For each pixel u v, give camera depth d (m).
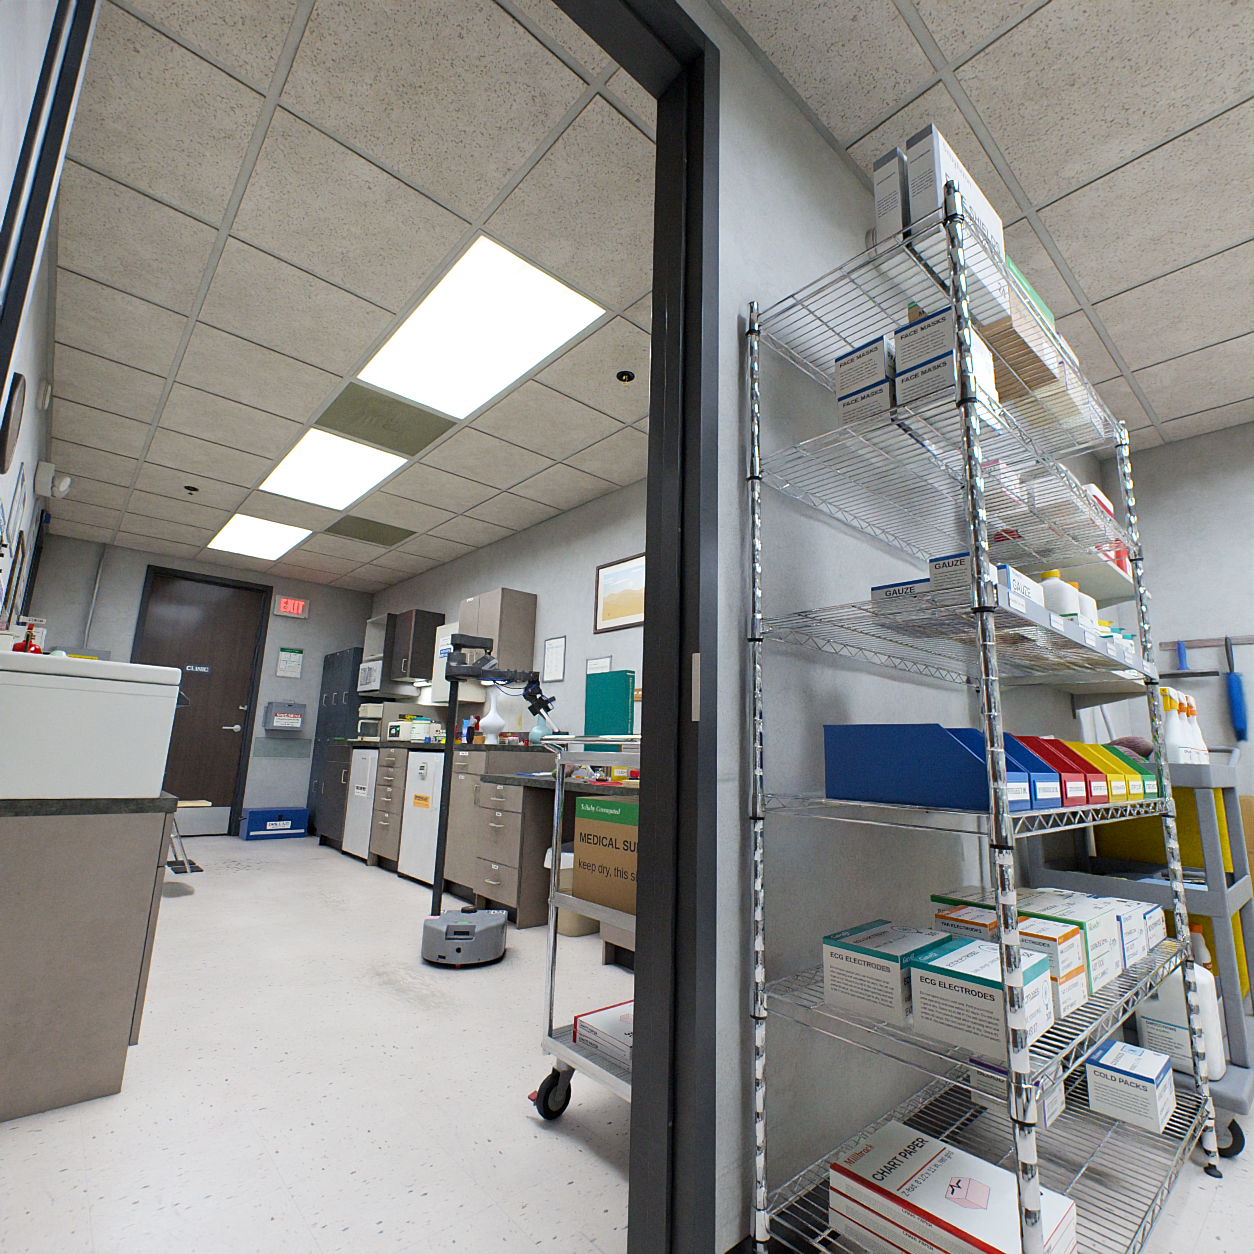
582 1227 1.220
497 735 3.924
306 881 4.196
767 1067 1.158
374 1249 1.150
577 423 3.347
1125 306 2.371
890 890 1.518
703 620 1.171
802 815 1.107
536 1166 1.395
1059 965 1.046
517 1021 2.138
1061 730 2.529
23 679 1.597
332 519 4.899
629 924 1.461
